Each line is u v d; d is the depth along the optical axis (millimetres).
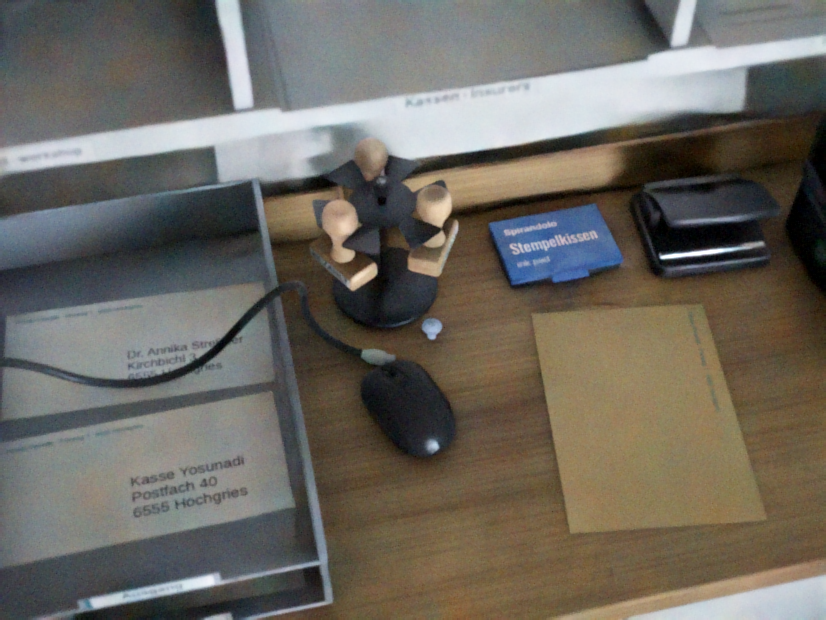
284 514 863
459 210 1151
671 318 1067
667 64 664
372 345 1051
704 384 1020
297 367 1036
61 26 674
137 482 879
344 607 889
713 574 905
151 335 970
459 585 900
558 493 952
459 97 648
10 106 629
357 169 1034
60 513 862
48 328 975
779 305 1080
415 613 885
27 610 814
